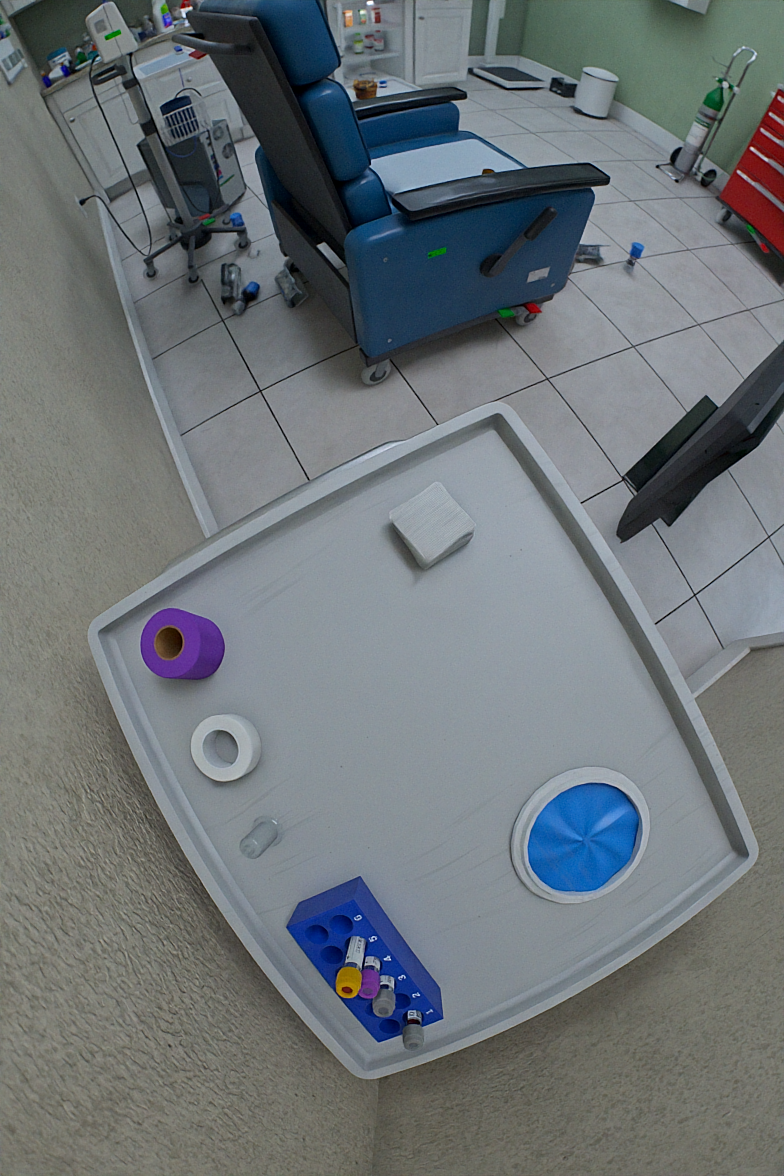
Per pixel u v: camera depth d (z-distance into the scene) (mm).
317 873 347
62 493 503
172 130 900
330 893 332
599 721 371
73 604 434
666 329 1479
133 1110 131
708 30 851
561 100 1952
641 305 1501
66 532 479
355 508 404
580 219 967
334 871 348
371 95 953
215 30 384
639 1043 275
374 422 1381
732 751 718
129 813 351
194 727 369
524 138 1777
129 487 768
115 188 1679
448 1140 242
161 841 371
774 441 1395
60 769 296
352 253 851
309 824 355
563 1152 184
